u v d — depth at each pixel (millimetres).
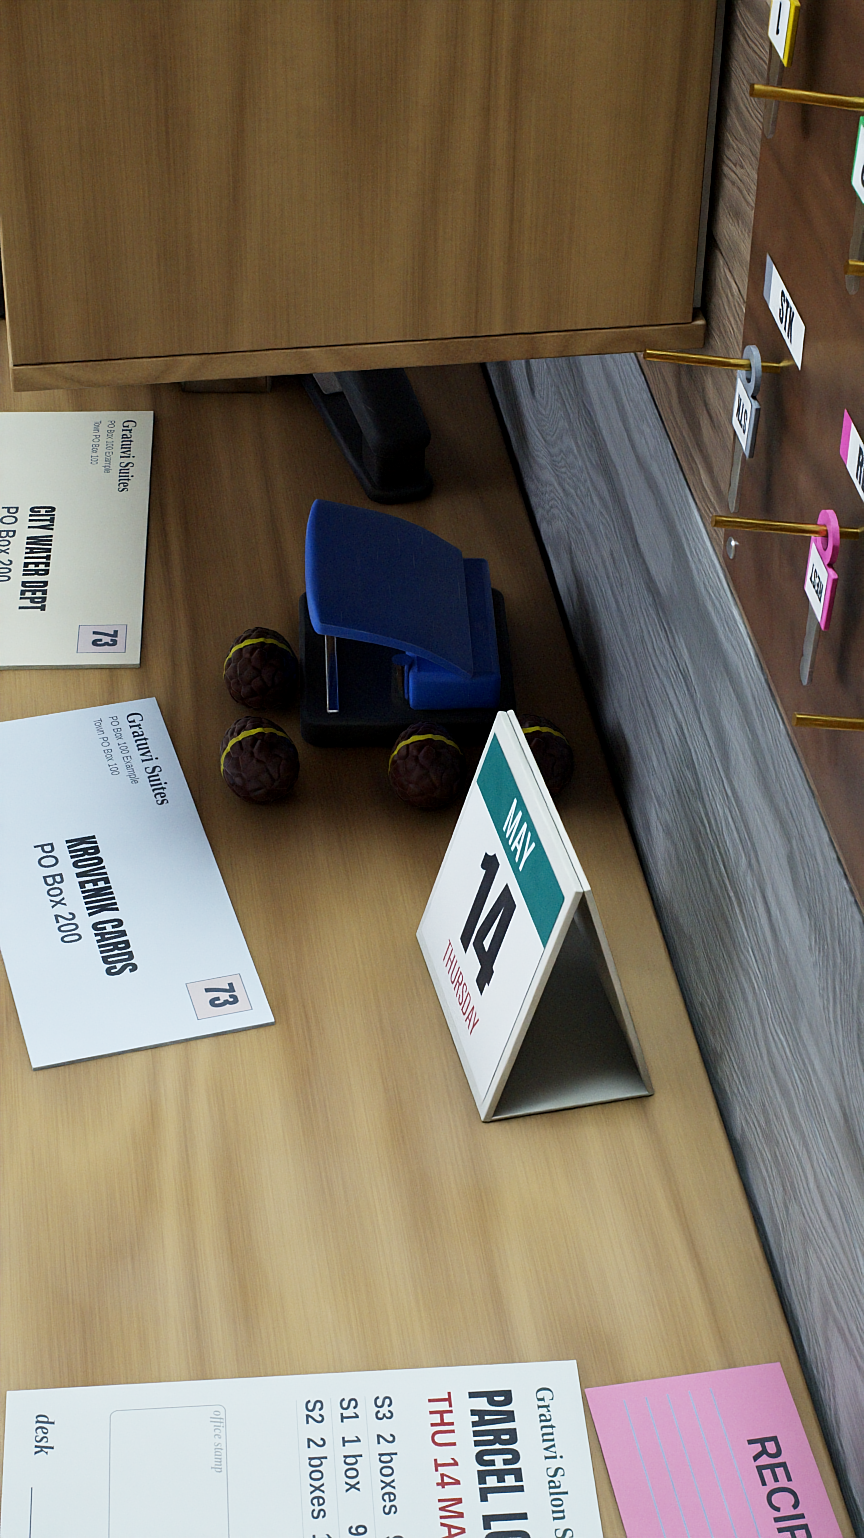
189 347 1103
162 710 1429
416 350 1119
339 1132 1204
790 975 1091
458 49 1045
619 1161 1194
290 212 1075
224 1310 1128
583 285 1112
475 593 1445
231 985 1270
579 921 1267
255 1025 1251
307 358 1114
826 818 1022
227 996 1265
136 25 1021
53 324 1088
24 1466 1067
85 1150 1194
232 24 1026
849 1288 1045
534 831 1183
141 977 1273
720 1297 1137
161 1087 1223
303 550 1541
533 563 1534
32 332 1089
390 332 1112
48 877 1325
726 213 1093
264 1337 1118
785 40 888
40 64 1025
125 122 1043
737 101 1063
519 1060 1236
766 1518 1052
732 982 1191
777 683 1006
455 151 1070
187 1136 1201
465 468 1606
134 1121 1207
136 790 1376
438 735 1357
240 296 1093
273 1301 1132
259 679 1404
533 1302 1134
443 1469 1069
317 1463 1070
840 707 928
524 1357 1112
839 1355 1067
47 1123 1206
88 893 1317
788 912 1086
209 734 1414
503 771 1220
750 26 1037
